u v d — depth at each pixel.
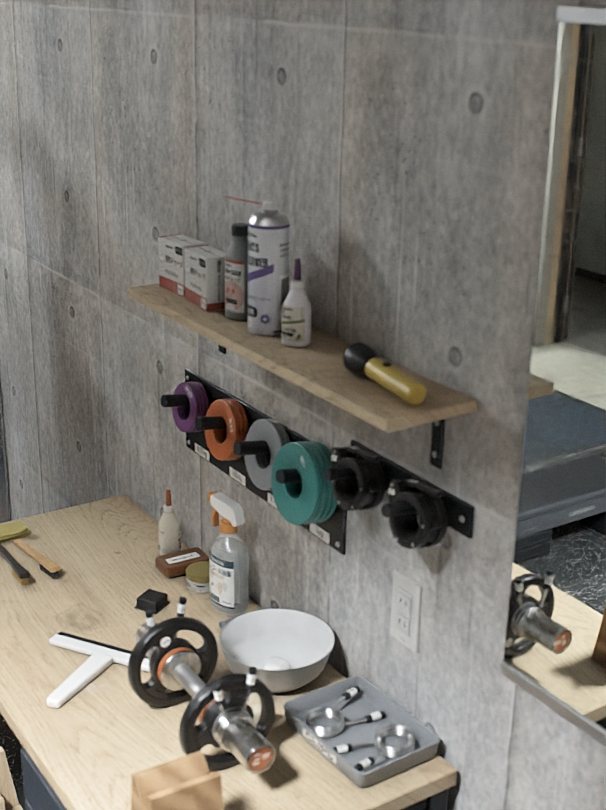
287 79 1.888
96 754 1.826
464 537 1.712
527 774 1.684
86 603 2.265
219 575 2.211
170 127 2.256
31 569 2.389
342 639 2.054
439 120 1.594
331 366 1.754
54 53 2.672
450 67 1.556
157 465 2.589
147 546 2.496
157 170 2.335
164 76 2.241
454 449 1.695
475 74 1.518
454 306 1.638
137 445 2.663
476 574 1.703
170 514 2.422
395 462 1.825
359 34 1.708
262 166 1.999
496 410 1.602
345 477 1.817
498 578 1.662
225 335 1.893
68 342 2.914
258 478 2.115
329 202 1.850
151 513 2.665
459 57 1.538
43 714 1.922
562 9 1.359
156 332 2.472
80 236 2.729
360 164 1.763
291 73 1.875
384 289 1.769
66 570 2.388
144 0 2.255
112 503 2.694
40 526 2.575
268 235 1.835
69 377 2.951
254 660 2.082
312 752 1.843
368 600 1.961
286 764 1.814
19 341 3.228
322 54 1.795
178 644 1.917
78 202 2.704
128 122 2.408
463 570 1.727
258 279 1.863
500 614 1.673
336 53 1.764
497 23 1.467
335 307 1.888
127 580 2.355
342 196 1.817
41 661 2.071
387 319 1.776
